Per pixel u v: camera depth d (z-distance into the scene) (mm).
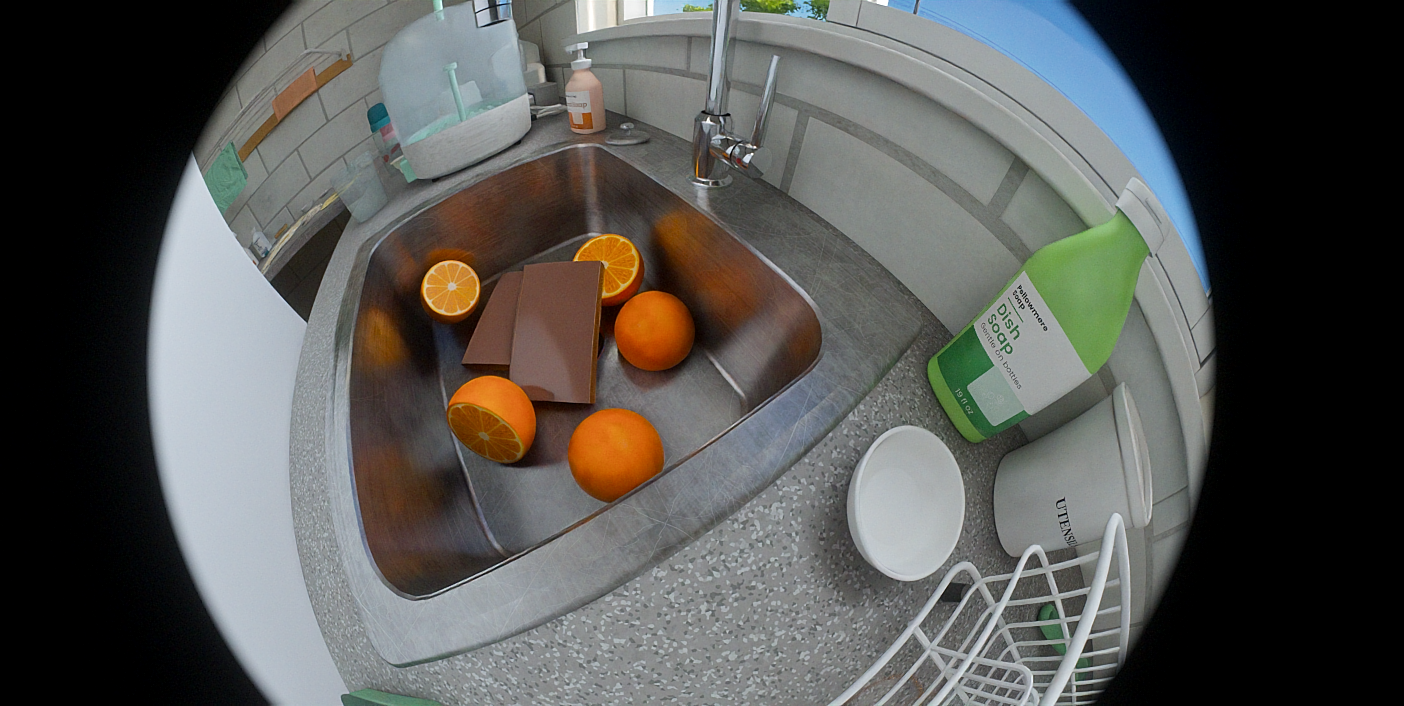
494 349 362
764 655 103
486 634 95
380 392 206
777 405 172
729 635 110
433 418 290
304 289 739
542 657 96
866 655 96
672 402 356
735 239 253
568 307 346
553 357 337
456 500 248
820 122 218
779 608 117
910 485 141
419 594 105
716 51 171
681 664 101
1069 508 64
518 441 267
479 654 89
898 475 144
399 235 291
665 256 371
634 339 334
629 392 360
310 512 100
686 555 132
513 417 257
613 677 95
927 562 104
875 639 101
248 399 97
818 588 121
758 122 201
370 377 198
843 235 271
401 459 196
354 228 304
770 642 107
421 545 159
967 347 144
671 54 288
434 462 248
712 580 125
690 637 109
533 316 344
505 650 94
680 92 331
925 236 199
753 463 154
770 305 257
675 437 335
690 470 152
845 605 115
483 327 382
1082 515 52
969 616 94
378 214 315
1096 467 51
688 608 118
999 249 141
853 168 223
